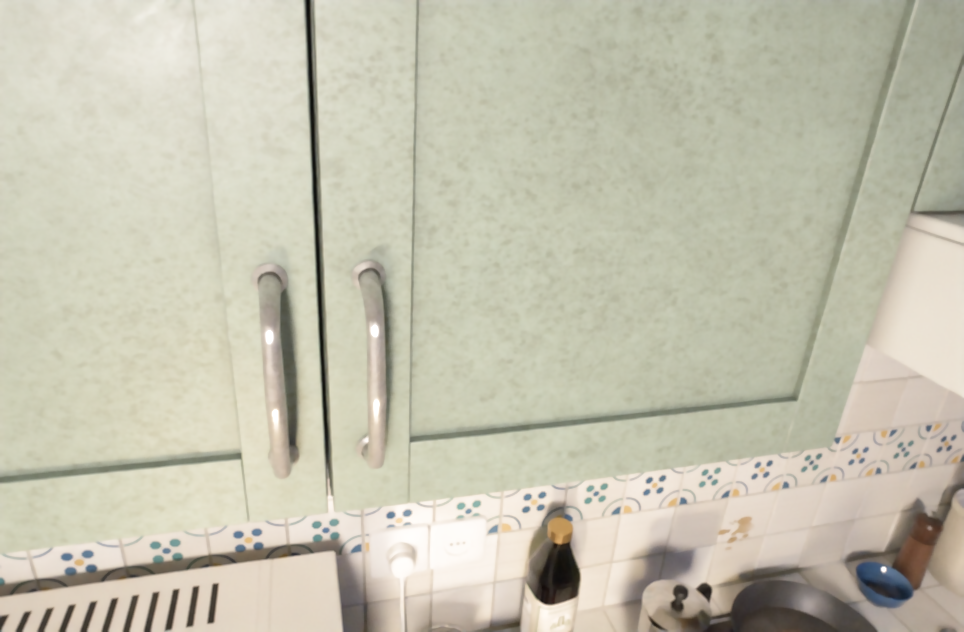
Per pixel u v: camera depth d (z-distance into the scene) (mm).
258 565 799
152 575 774
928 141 473
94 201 349
